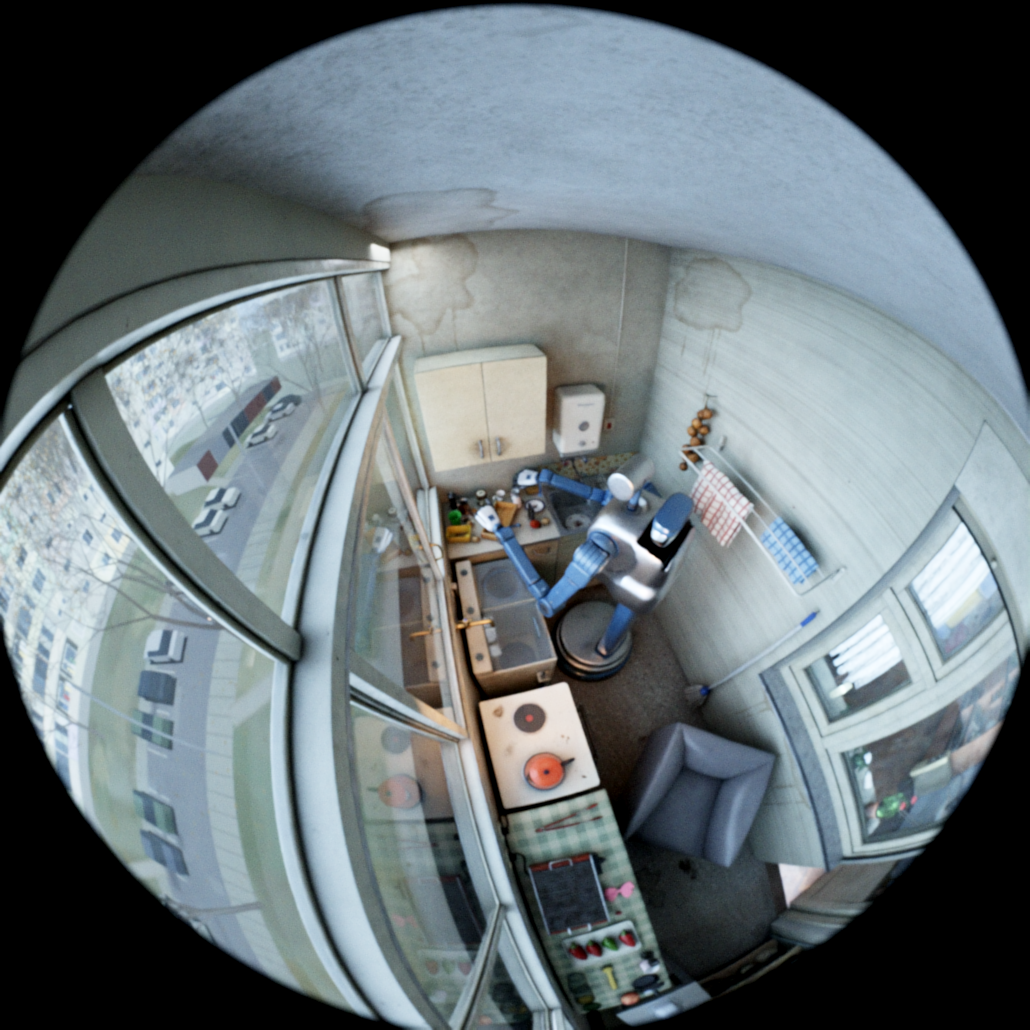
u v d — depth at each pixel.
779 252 0.464
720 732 1.617
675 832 0.989
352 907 0.105
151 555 0.132
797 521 1.039
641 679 2.101
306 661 0.300
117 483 0.093
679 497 1.178
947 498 0.329
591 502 2.384
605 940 0.403
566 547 2.115
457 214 0.624
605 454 2.265
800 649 1.067
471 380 1.389
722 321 1.145
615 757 1.715
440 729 0.782
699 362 1.414
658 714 1.896
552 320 1.488
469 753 1.012
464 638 1.768
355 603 0.439
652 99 0.059
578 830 0.872
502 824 0.963
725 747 1.131
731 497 1.162
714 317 1.183
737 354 1.140
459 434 1.585
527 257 1.210
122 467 0.097
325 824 0.173
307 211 0.251
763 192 0.162
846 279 0.346
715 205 0.299
